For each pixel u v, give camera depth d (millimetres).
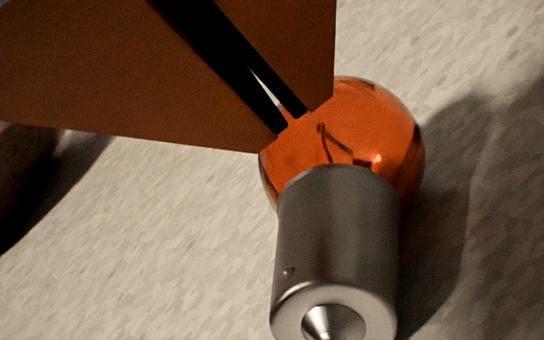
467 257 168
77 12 127
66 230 323
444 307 164
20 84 131
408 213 190
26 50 128
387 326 163
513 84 193
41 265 318
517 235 163
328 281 159
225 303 217
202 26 146
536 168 171
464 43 218
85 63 134
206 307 222
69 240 315
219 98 151
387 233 170
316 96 162
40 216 353
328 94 163
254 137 161
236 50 149
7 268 340
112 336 246
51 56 130
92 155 357
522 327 148
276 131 164
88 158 358
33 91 133
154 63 140
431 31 233
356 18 269
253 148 163
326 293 160
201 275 234
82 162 360
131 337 239
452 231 176
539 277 153
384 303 160
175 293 237
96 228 305
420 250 179
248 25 143
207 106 151
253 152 164
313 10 148
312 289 160
